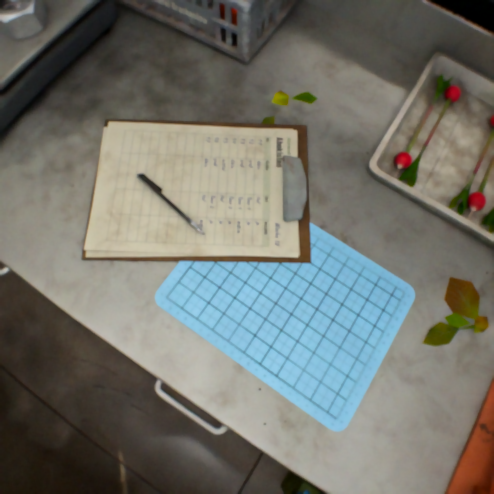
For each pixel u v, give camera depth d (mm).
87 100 598
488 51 579
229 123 588
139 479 1186
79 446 1206
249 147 574
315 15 683
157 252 513
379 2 616
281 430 458
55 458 1189
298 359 482
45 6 539
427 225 556
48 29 538
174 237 521
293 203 539
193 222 520
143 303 498
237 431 455
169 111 598
